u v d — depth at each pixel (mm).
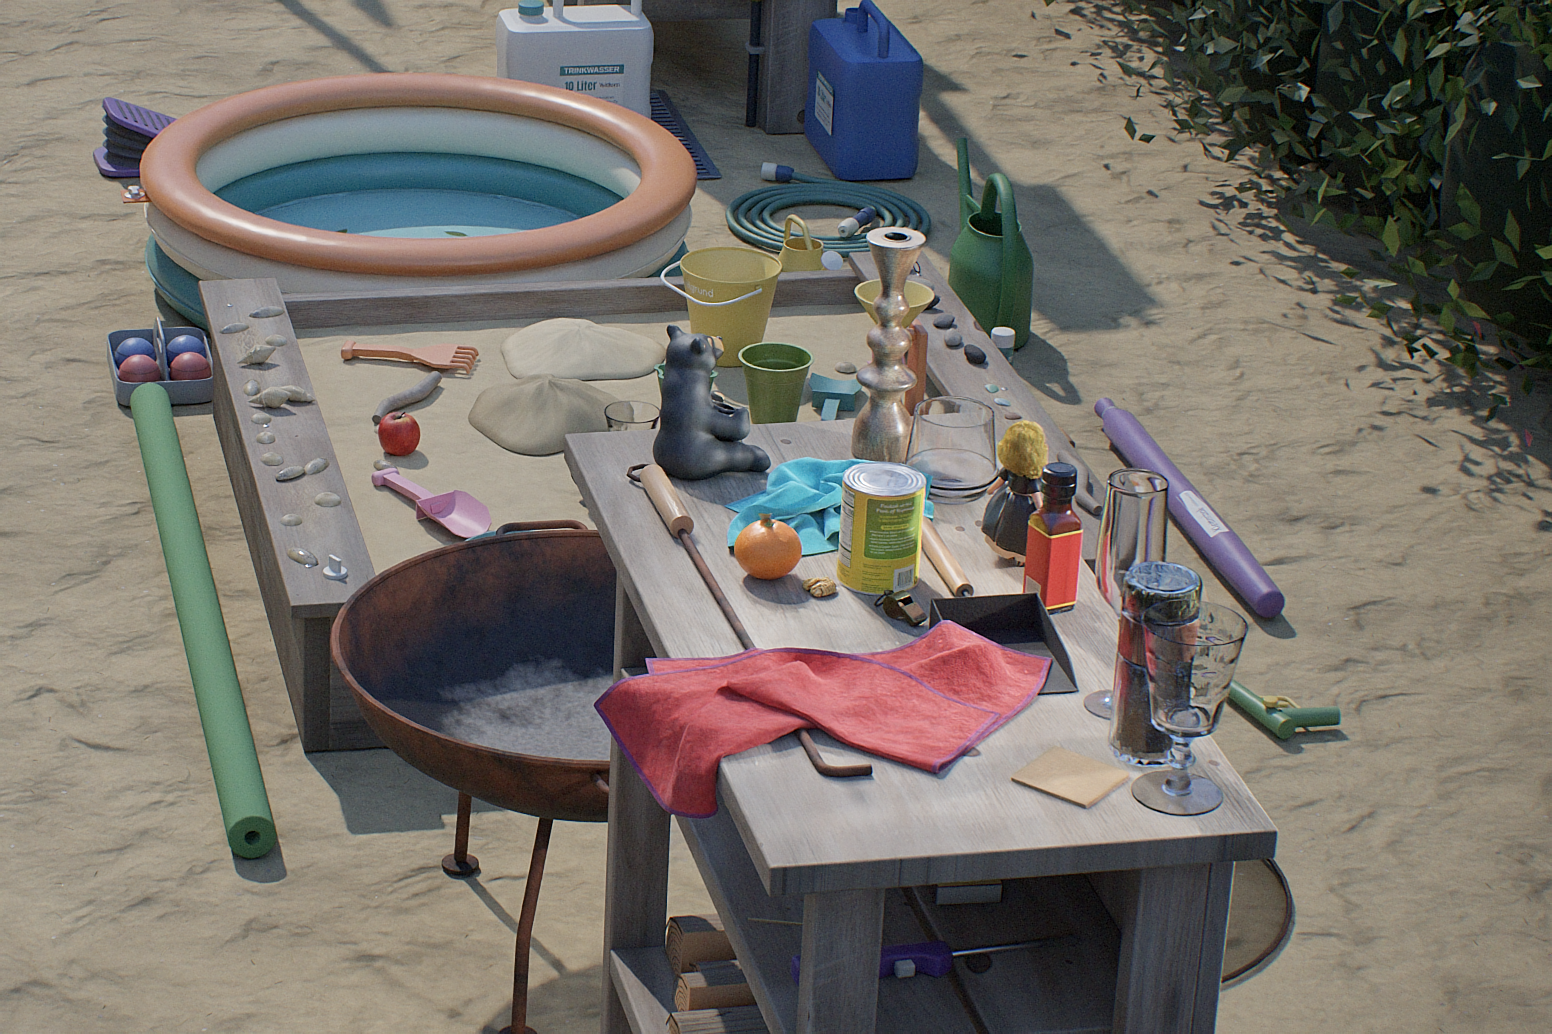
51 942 4943
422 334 6411
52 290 7045
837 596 3548
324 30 8494
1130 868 3149
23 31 8455
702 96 8137
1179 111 8116
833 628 3487
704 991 3807
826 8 7817
